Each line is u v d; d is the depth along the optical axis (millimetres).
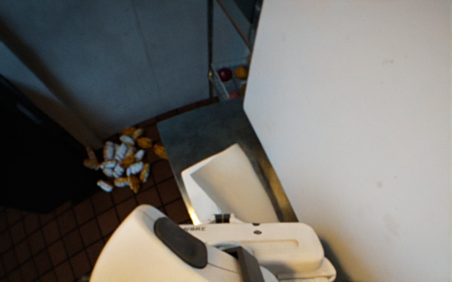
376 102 123
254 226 212
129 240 75
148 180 1093
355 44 105
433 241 136
